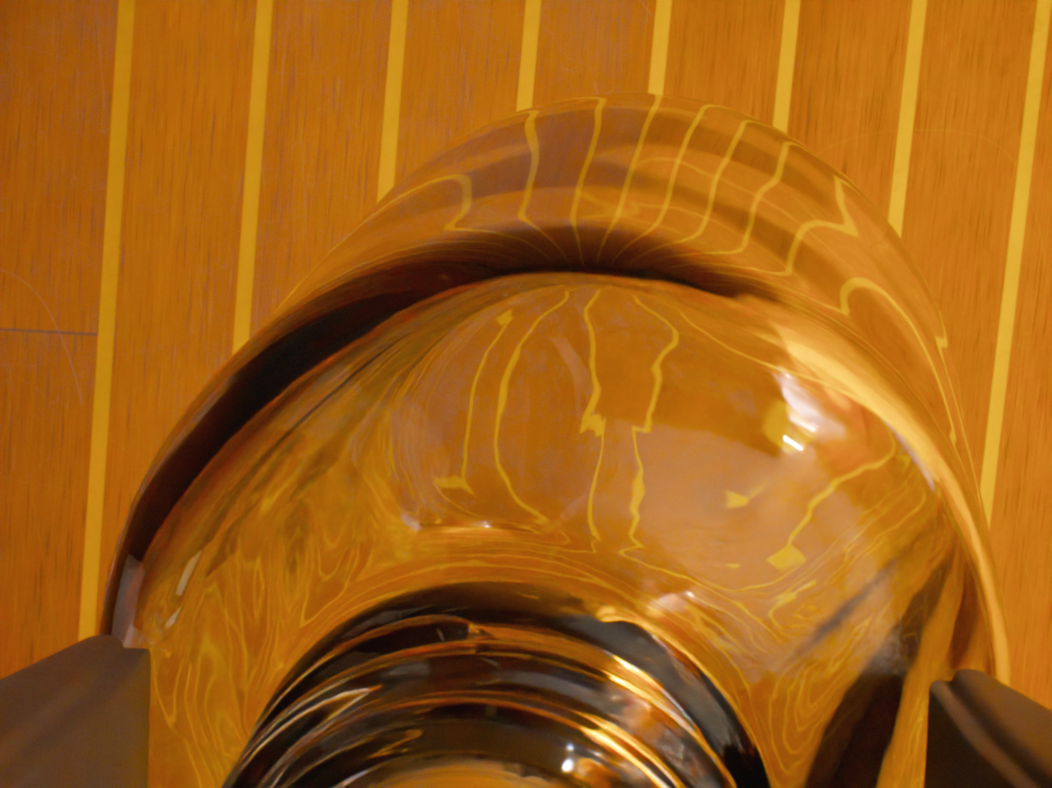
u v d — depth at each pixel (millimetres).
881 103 1269
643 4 1242
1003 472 1311
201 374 1235
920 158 1277
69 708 107
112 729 110
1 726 101
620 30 1242
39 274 1215
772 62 1257
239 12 1211
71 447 1231
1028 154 1286
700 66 1252
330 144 1228
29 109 1202
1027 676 1331
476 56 1233
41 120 1204
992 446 1308
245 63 1215
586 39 1240
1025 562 1321
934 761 116
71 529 1237
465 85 1234
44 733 102
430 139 1236
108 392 1229
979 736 108
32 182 1208
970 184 1284
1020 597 1323
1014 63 1277
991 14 1271
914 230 1283
